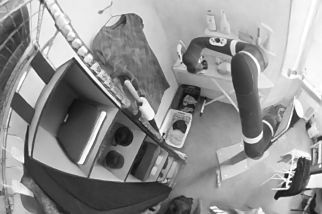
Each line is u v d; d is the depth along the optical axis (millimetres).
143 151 636
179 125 1704
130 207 259
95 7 347
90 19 389
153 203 449
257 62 240
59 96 349
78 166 277
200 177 1380
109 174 414
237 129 1511
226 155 1395
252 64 242
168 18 906
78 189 171
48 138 265
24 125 213
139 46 764
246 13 417
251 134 360
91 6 314
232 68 297
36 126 109
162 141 581
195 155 1540
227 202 1071
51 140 277
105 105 351
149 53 881
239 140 1432
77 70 201
